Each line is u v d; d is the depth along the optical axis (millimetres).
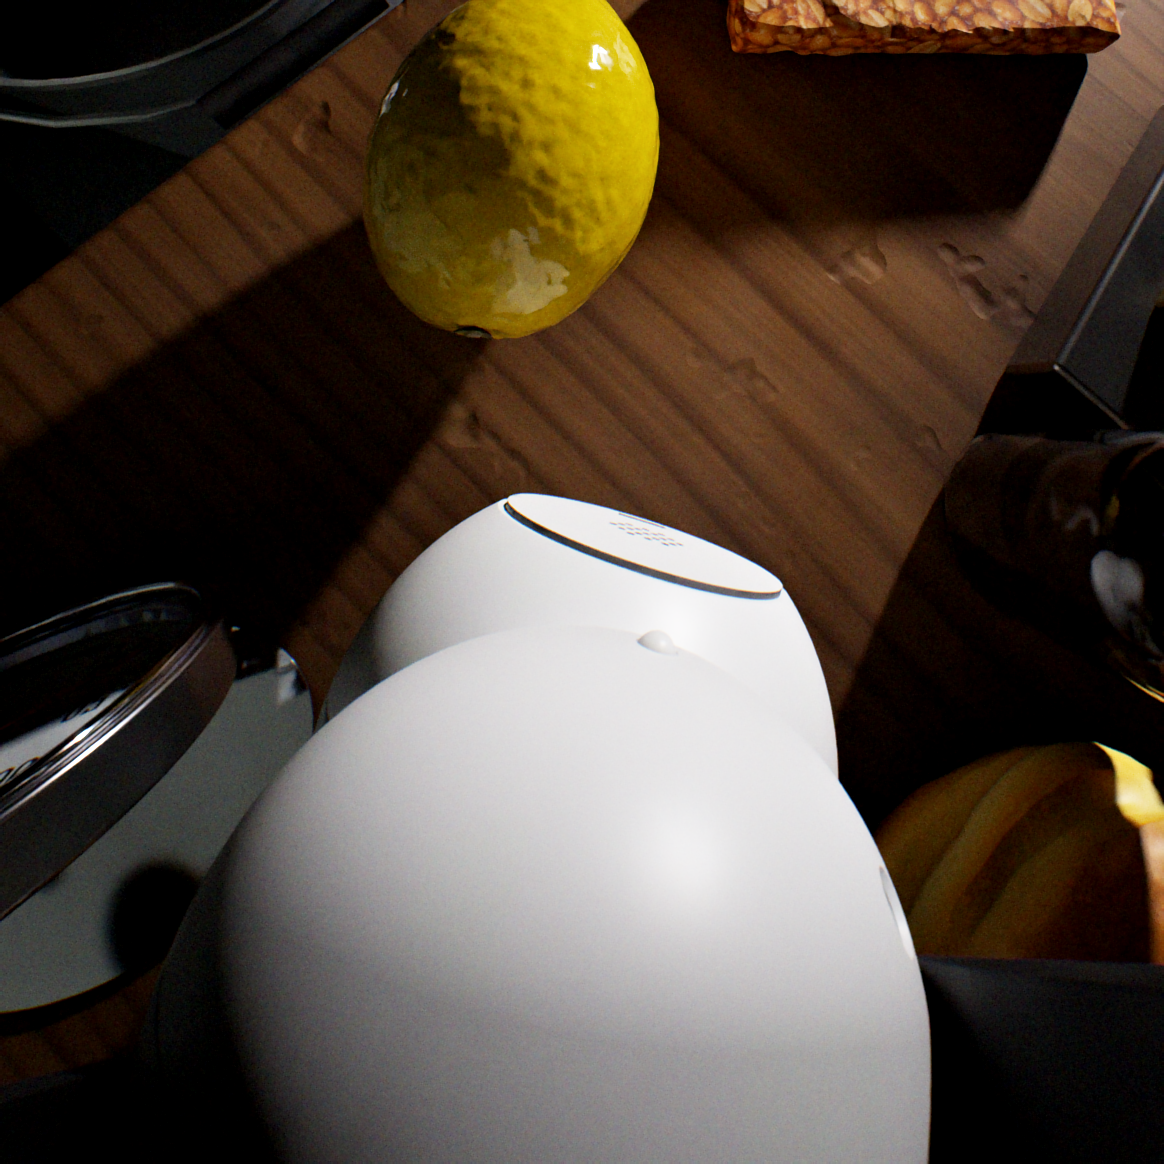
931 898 129
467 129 135
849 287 194
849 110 215
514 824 55
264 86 385
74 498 151
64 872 130
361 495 159
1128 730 166
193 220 174
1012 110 224
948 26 215
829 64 220
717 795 61
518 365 174
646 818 57
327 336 170
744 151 204
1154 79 238
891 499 176
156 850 133
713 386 179
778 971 53
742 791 62
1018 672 167
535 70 142
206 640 110
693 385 179
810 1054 50
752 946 53
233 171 180
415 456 163
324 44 401
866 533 172
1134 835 129
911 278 198
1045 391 182
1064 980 53
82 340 161
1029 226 210
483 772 58
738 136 206
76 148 559
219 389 162
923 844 138
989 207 210
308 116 188
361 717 67
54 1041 122
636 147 152
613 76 152
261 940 51
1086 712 166
